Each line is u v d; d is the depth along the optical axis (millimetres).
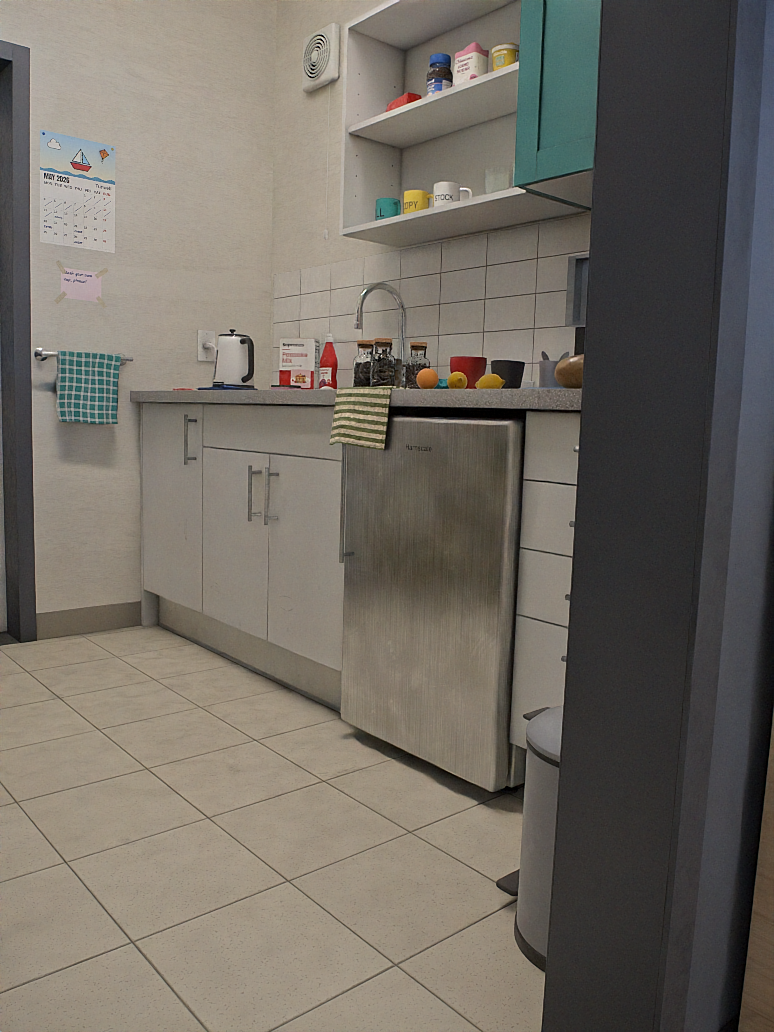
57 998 1171
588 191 2051
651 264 860
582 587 951
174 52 3068
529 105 1980
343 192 2638
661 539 870
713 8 790
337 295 3102
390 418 1979
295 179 3281
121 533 3153
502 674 1765
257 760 2025
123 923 1356
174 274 3174
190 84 3124
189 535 2879
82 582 3075
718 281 806
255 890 1468
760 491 922
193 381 3277
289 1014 1161
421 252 2746
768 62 835
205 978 1230
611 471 913
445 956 1301
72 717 2259
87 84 2877
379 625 2050
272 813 1758
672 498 858
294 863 1563
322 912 1409
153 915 1382
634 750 909
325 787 1891
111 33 2909
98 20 2874
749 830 1008
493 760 1785
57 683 2532
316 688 2457
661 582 873
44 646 2914
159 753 2044
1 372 2942
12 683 2515
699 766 884
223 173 3257
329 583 2267
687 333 834
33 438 2901
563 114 1917
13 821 1677
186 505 2884
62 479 2984
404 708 1995
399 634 1994
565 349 2326
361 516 2080
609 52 882
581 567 950
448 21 2511
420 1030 1138
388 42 2671
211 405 2711
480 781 1814
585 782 962
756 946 978
